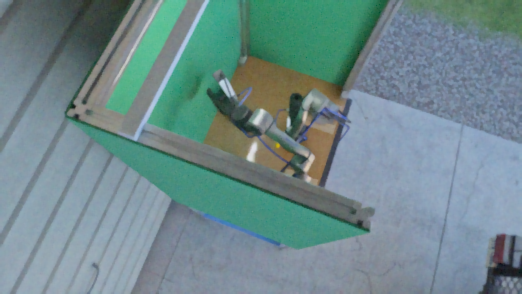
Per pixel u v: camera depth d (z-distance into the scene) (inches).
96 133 28.43
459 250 93.66
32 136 37.61
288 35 64.97
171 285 90.87
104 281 71.26
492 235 94.88
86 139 47.80
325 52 65.55
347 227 25.55
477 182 99.48
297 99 68.14
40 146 39.37
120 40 29.59
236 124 47.75
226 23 57.87
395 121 105.24
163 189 52.39
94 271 64.98
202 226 95.50
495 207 97.26
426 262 92.72
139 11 30.58
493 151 102.39
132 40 29.49
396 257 93.13
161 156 27.18
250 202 32.15
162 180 42.00
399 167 100.80
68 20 37.01
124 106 35.36
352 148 102.55
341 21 56.61
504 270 73.13
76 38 39.18
